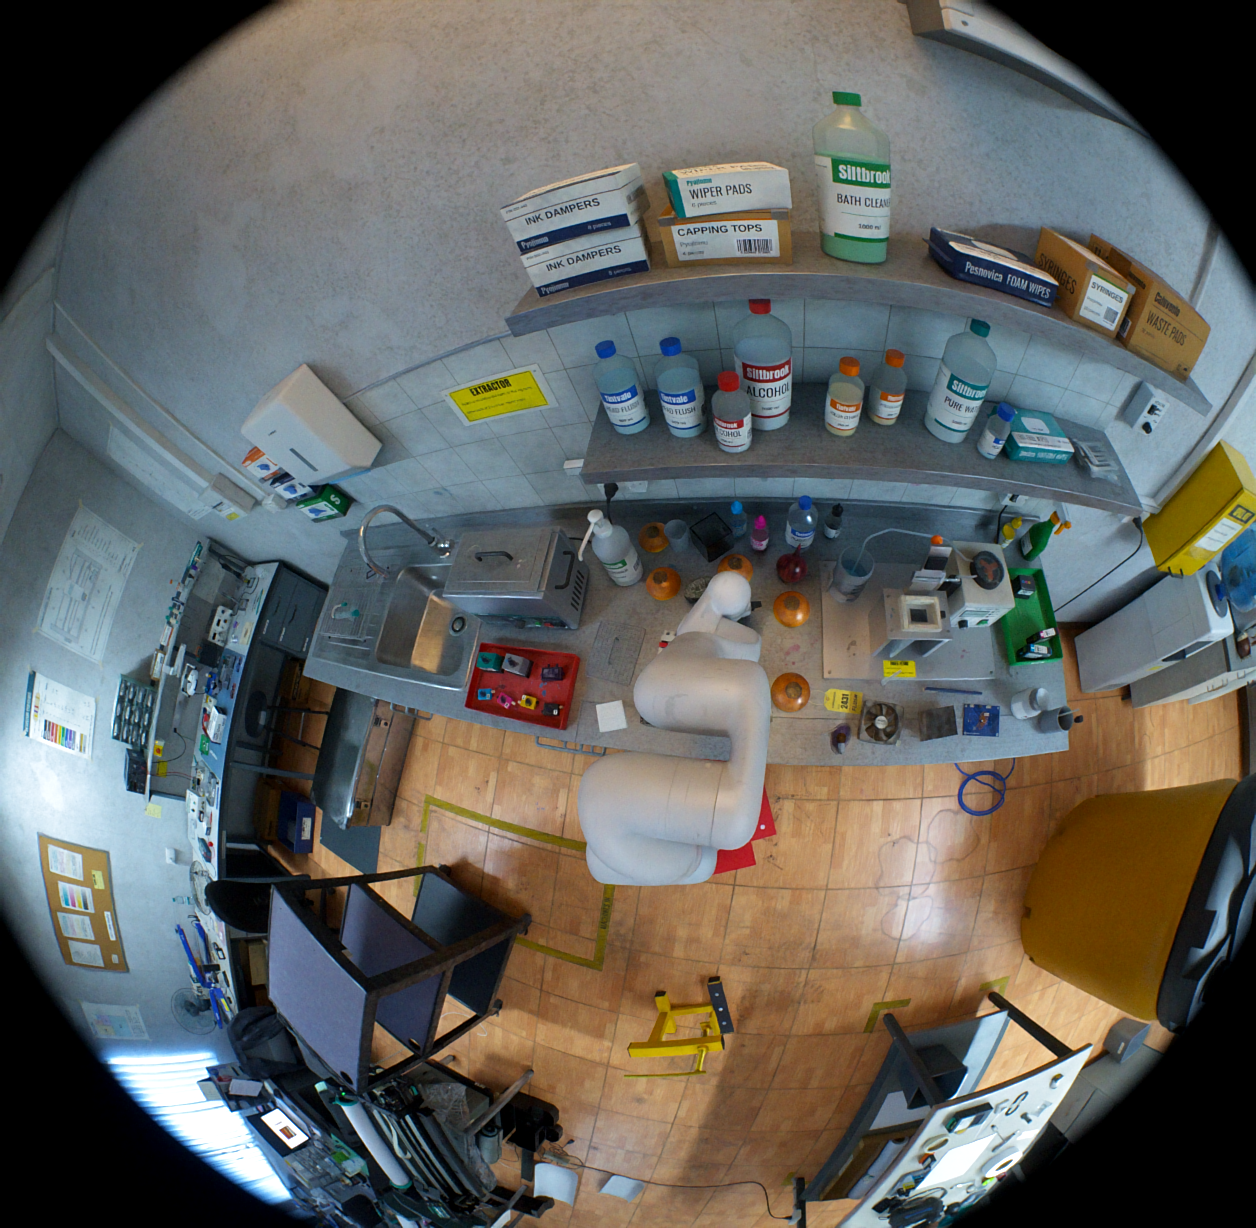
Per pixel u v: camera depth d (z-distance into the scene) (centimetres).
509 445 92.8
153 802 114.6
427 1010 83.0
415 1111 48.0
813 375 61.6
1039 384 42.2
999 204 19.0
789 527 90.0
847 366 45.6
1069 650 124.1
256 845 183.9
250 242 31.0
